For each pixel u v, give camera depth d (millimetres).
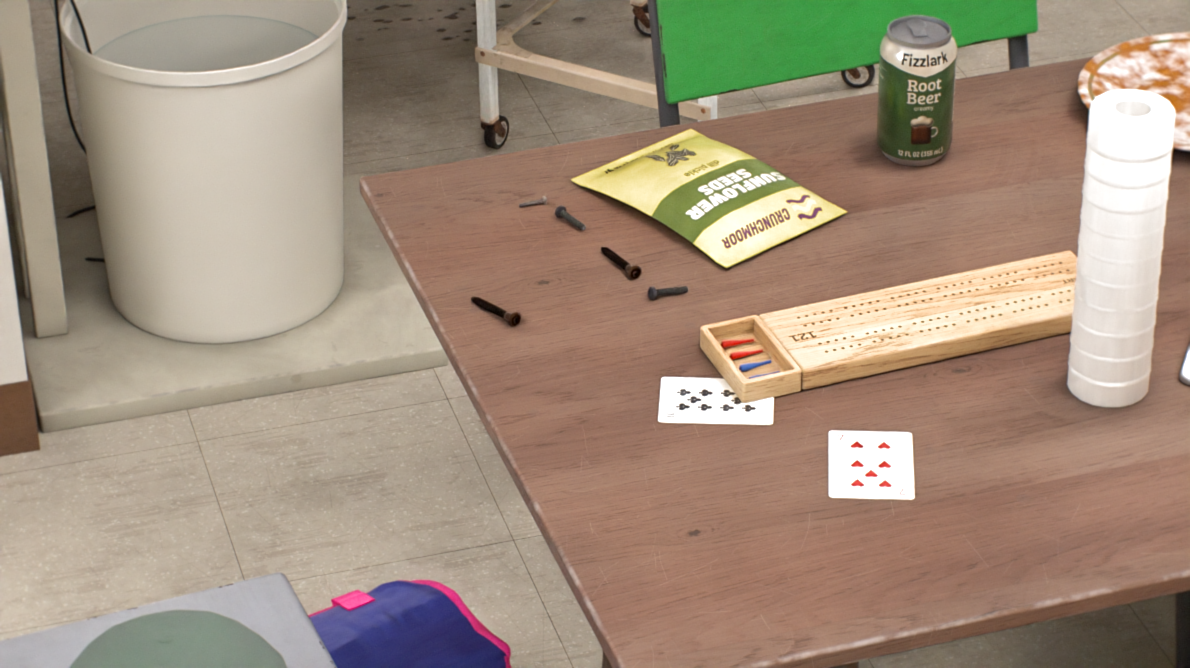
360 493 3604
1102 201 2320
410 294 3924
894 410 2411
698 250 2620
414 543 3520
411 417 3737
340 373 3794
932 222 2655
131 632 2449
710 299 2553
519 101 4419
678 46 3104
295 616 2650
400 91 4449
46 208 3753
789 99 4415
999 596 2208
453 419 3733
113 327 3865
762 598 2209
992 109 2827
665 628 2181
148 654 2423
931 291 2521
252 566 3486
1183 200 2682
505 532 3536
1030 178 2718
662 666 2145
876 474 2337
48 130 4361
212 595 2676
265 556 3502
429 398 3772
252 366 3786
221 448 3686
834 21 3158
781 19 3136
